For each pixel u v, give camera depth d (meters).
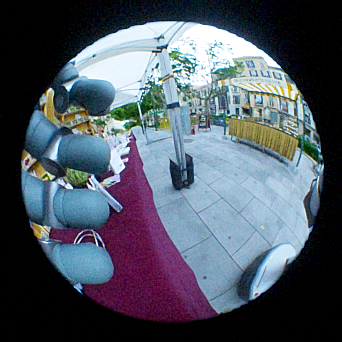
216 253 0.542
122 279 0.077
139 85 1.768
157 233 0.264
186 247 0.657
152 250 0.147
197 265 0.491
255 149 2.020
